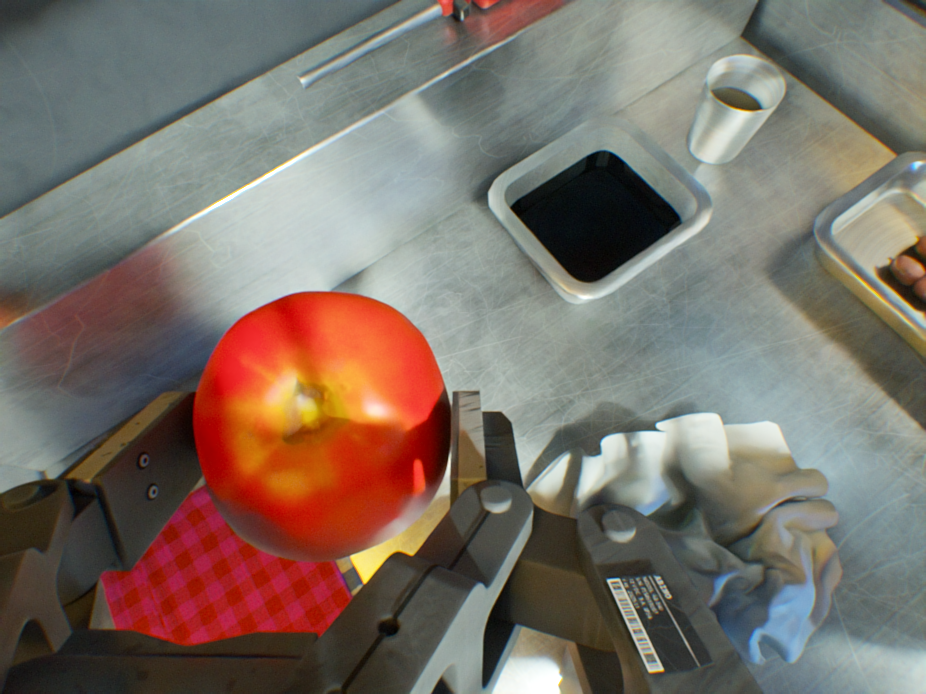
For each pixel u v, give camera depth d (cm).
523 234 47.3
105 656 5.9
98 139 37.9
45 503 8.3
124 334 41.2
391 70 40.2
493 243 54.7
